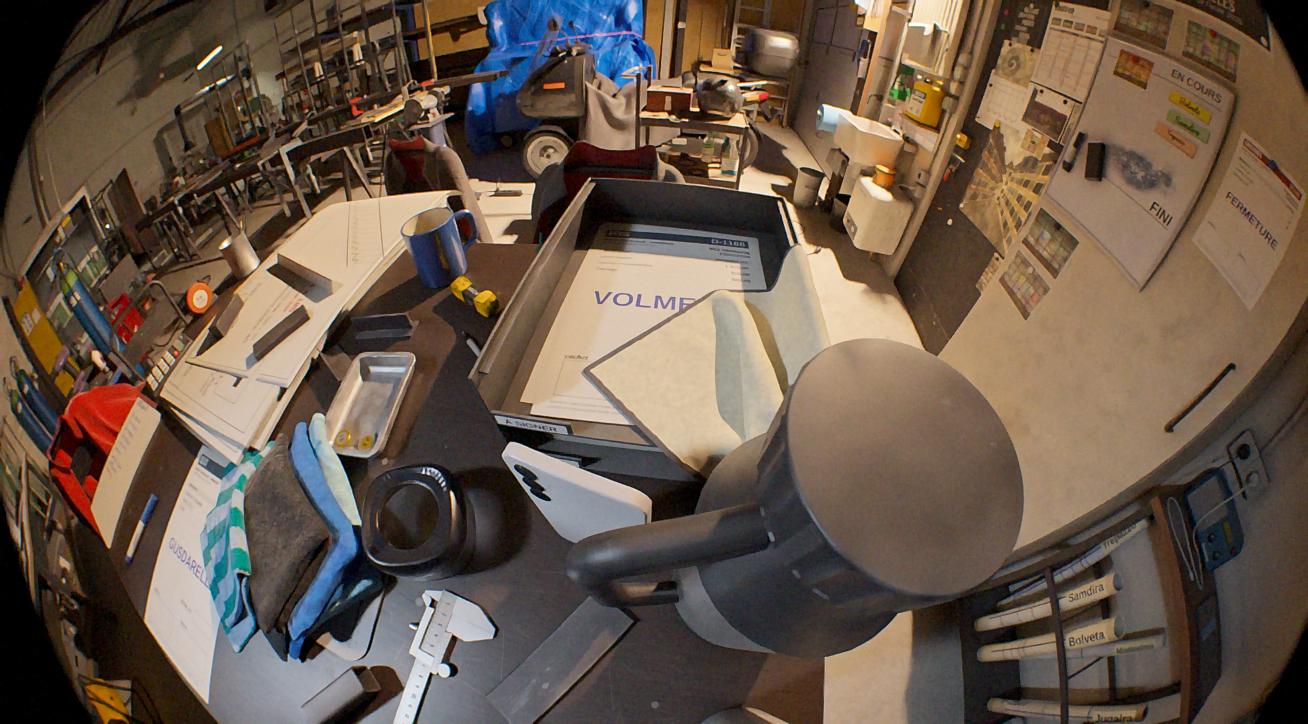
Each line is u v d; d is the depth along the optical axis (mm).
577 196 423
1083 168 542
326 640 184
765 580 104
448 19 3561
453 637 221
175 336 1477
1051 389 708
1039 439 728
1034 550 774
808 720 197
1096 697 343
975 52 1141
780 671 226
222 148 2449
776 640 108
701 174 1958
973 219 1417
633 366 328
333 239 552
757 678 223
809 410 91
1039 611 585
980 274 1388
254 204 3189
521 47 2844
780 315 373
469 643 221
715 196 468
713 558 100
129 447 192
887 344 108
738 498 123
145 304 1402
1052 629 646
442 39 3785
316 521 212
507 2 2439
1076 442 596
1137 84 282
